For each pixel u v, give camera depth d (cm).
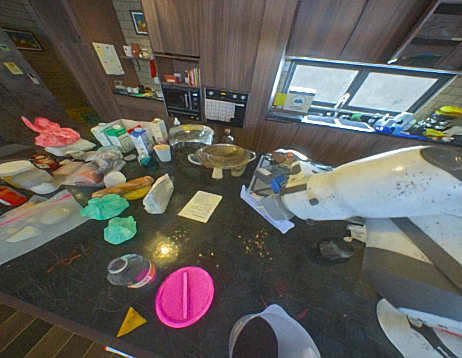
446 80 187.9
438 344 32.1
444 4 130.6
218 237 59.0
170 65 217.4
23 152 105.8
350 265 54.7
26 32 244.8
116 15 214.7
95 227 58.0
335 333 40.0
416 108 215.3
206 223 63.6
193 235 58.8
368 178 15.3
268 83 180.3
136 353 36.0
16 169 64.7
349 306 45.0
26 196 66.8
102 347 83.9
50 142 84.1
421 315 12.7
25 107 224.9
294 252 56.8
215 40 162.9
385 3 134.4
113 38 220.6
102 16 201.1
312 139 218.5
